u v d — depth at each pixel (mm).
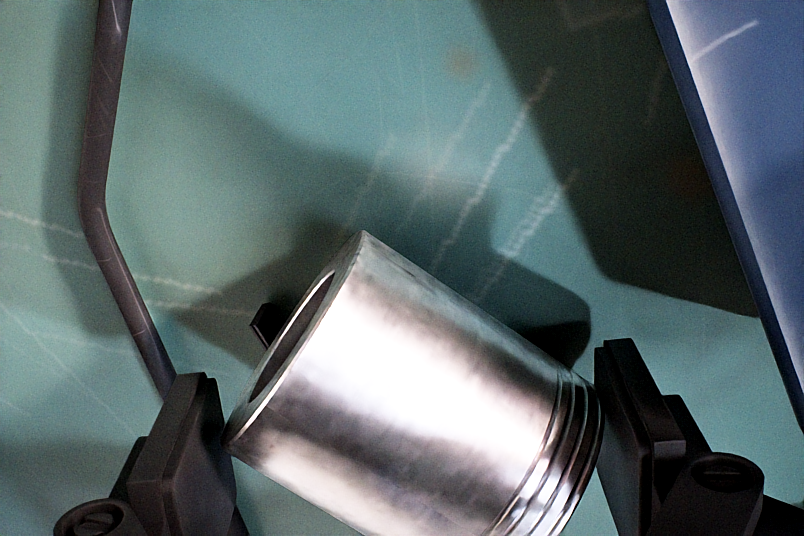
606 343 179
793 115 119
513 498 161
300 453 159
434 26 160
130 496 148
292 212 191
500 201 178
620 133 163
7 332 236
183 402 170
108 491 269
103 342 230
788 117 120
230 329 216
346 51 166
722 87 119
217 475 179
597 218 175
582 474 165
